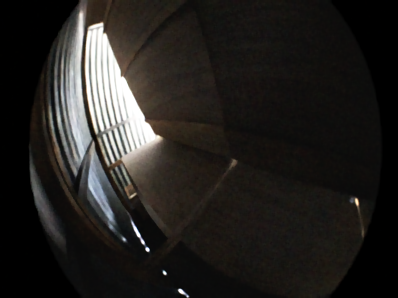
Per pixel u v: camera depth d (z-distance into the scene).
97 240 0.084
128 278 0.170
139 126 1.213
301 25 0.083
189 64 0.326
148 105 0.704
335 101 0.117
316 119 0.189
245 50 0.210
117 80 0.830
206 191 0.450
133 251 0.406
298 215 0.264
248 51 0.207
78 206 0.071
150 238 0.915
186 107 0.493
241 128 0.393
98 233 0.094
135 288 0.142
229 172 0.534
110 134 0.907
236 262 0.210
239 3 0.127
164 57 0.351
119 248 0.137
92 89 0.606
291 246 0.191
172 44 0.294
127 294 0.092
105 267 0.110
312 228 0.197
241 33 0.183
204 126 0.480
